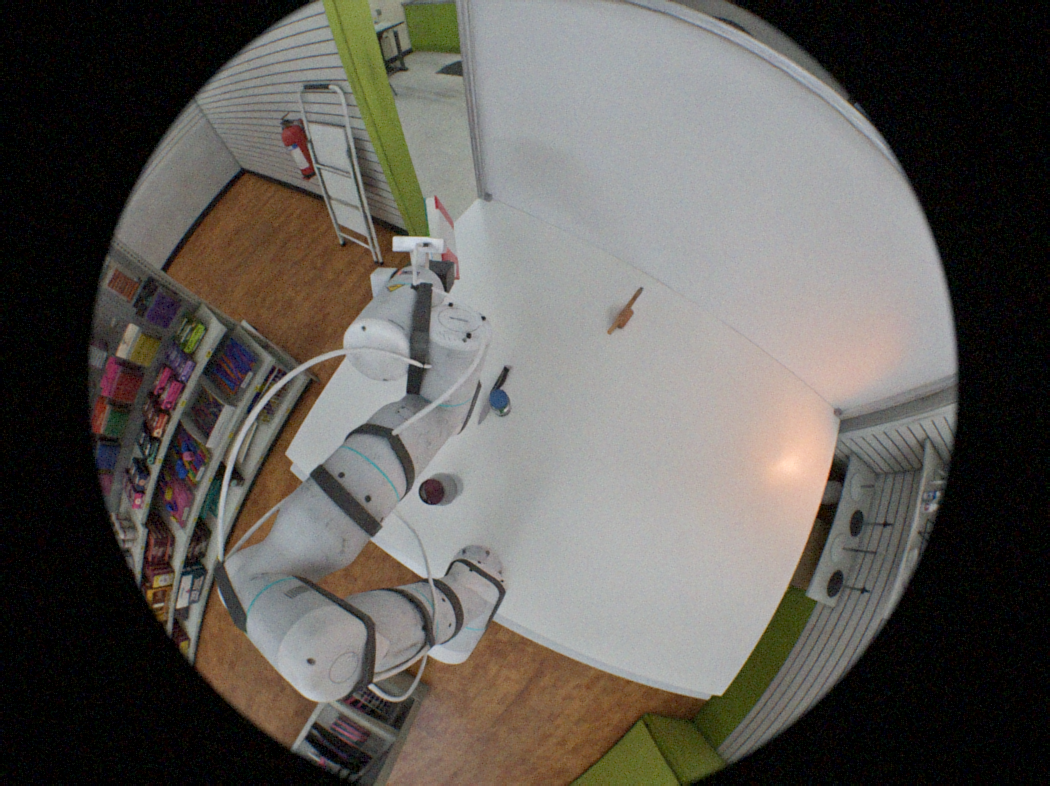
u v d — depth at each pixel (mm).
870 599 778
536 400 1030
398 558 891
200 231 2210
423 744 1203
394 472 357
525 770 1156
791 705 744
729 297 1002
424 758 1159
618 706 1324
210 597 1365
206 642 1230
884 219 400
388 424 385
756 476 971
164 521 1093
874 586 808
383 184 1607
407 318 402
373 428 369
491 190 1206
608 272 1163
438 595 407
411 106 2611
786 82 336
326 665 176
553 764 1176
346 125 1128
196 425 1227
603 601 866
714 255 895
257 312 1943
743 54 343
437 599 396
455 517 930
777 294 847
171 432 981
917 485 825
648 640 825
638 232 1009
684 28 362
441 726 1263
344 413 1004
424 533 913
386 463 353
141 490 846
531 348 1076
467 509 938
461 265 1157
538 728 1280
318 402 1011
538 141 875
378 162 1425
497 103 797
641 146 715
